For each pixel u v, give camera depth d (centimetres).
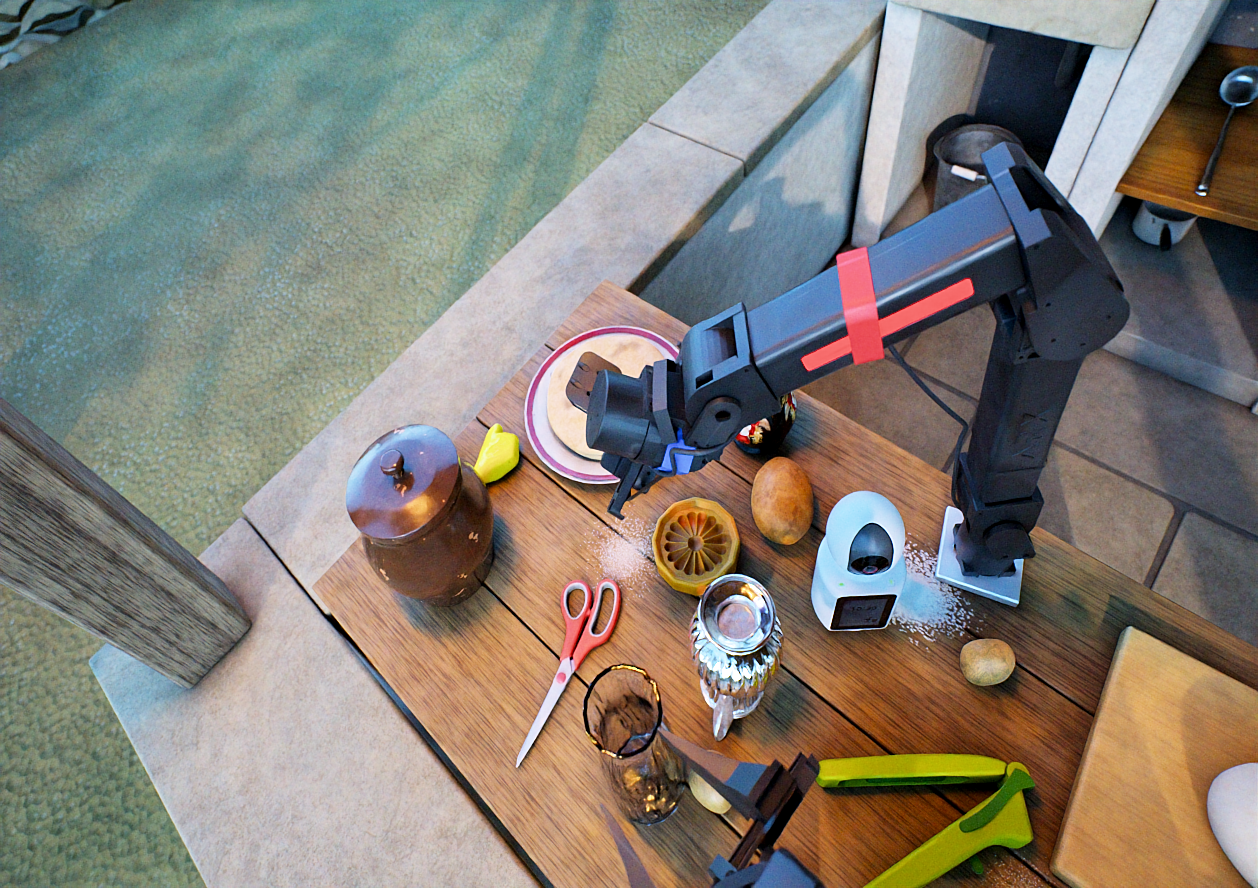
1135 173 159.2
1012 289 46.1
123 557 86.2
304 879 87.1
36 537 77.7
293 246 267.5
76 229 298.1
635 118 276.3
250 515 119.4
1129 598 73.6
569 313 132.9
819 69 162.8
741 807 45.4
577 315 109.2
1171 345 172.6
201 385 233.7
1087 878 60.0
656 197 147.3
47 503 77.0
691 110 162.3
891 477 85.5
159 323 255.2
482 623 83.9
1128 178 158.7
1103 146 153.8
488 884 83.4
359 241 262.4
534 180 265.0
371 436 124.4
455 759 75.8
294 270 259.3
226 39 377.8
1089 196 161.7
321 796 92.1
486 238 250.9
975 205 45.5
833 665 74.7
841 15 173.7
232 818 92.5
